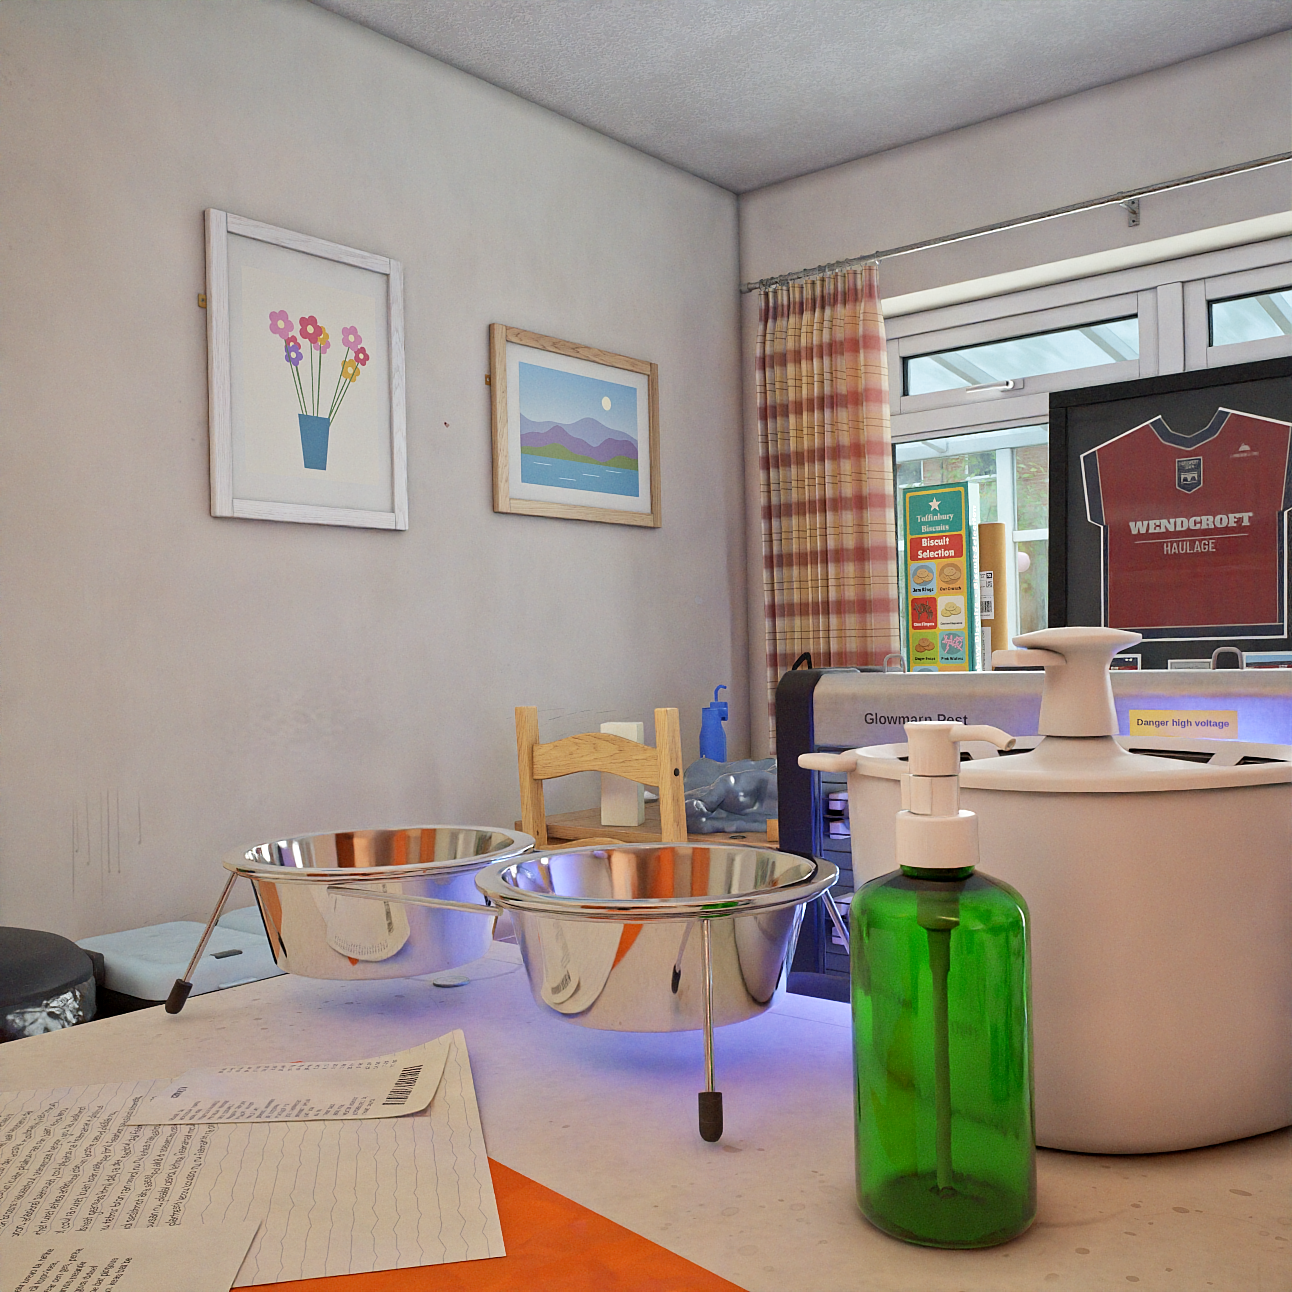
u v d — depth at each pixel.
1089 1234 0.414
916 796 0.427
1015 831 0.476
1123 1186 0.450
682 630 3.526
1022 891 0.476
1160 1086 0.467
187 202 2.392
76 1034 0.666
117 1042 0.650
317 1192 0.458
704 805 2.495
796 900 0.551
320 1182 0.467
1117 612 3.199
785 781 0.902
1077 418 3.299
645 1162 0.481
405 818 2.761
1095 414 3.270
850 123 3.281
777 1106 0.537
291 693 2.545
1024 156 3.220
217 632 2.421
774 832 2.364
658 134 3.322
